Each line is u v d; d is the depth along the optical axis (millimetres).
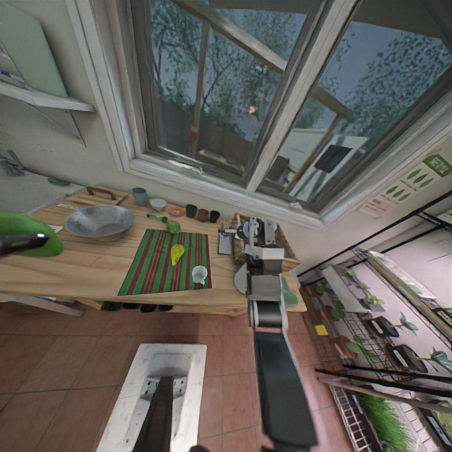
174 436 429
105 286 364
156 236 556
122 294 364
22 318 756
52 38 350
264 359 182
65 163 605
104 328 852
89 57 368
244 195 800
